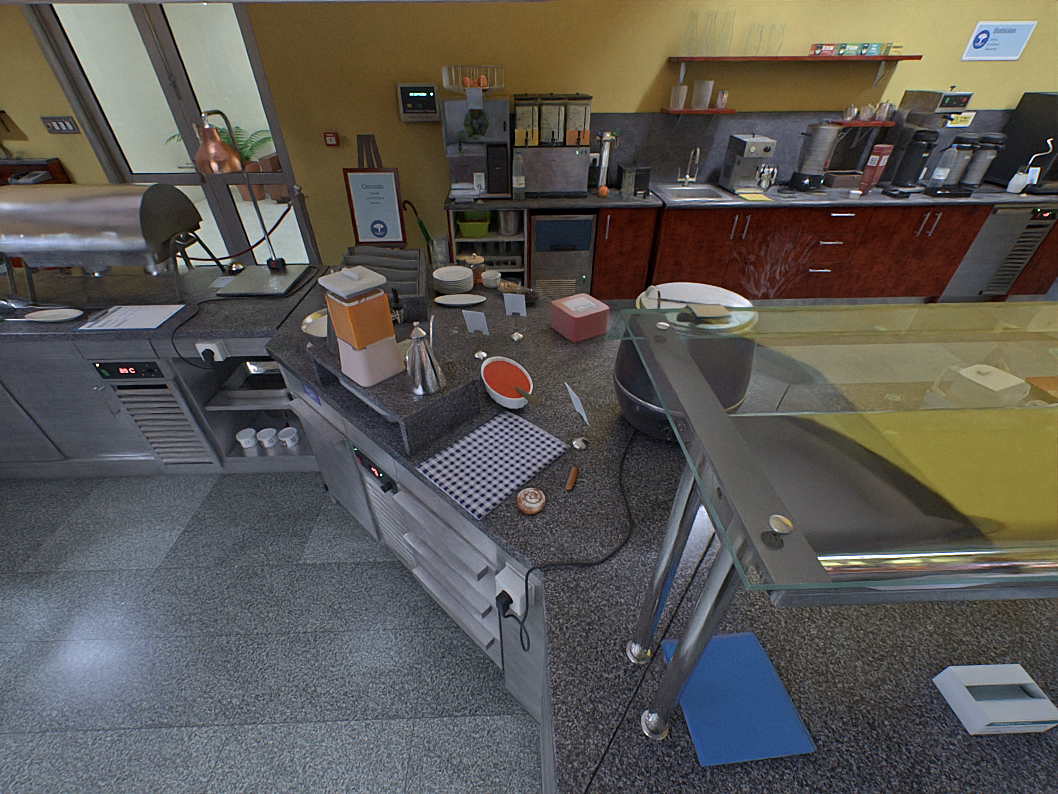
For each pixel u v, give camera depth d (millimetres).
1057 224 3498
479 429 1272
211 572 1933
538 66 3319
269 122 3553
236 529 2110
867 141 3675
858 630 824
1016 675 716
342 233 3996
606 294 3784
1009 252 3639
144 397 1992
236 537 2075
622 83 3397
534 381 1467
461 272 2047
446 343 1668
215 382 2192
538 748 1433
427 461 1170
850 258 3609
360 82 3344
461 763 1403
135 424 2075
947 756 674
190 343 1832
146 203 1800
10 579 1911
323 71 3297
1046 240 3572
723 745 680
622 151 3663
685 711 714
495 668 1622
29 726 1487
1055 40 3321
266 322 1809
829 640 810
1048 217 3476
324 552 2009
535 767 1394
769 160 3737
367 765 1400
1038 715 672
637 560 941
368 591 1860
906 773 659
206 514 2181
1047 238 3562
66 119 3416
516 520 1024
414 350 1140
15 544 2050
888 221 3441
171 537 2076
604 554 953
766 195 3453
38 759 1416
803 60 3171
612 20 3174
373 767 1396
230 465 2359
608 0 3109
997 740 690
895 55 3170
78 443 2212
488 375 1402
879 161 3242
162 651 1674
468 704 1532
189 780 1373
